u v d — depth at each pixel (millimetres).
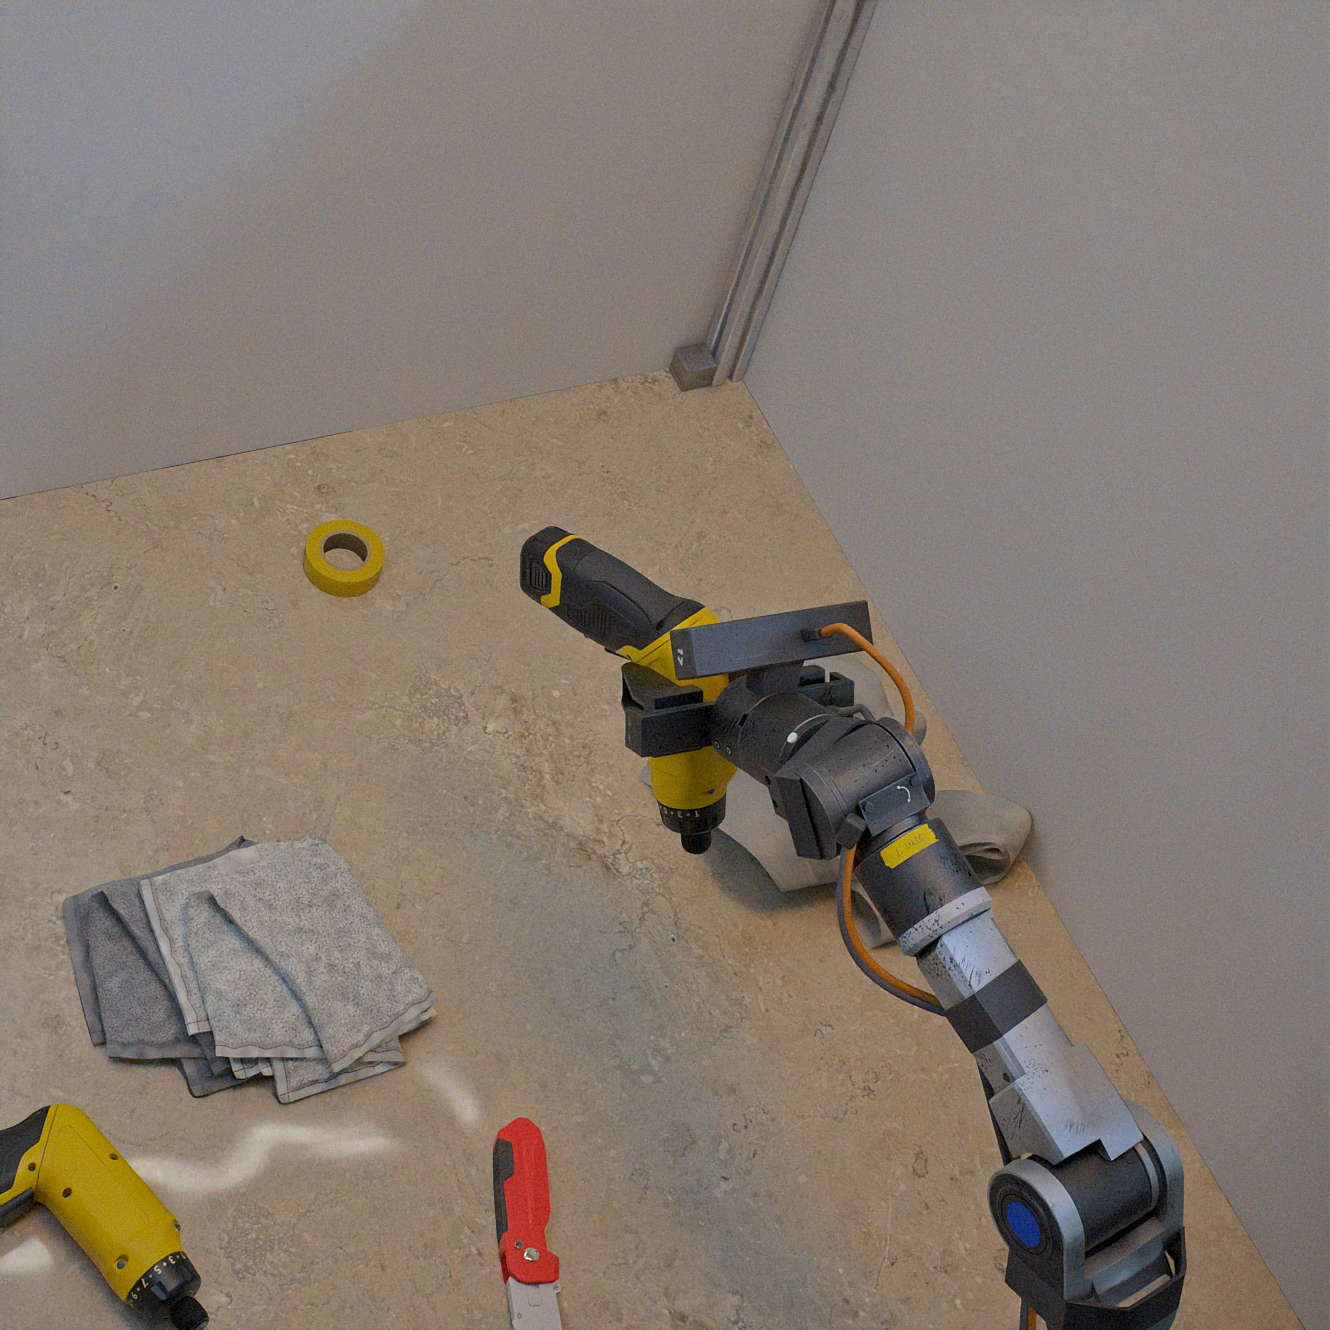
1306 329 1835
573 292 2366
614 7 2123
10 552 2239
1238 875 2023
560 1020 2093
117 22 1933
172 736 2169
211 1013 1979
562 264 2331
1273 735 1953
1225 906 2045
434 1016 2061
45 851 2087
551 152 2218
